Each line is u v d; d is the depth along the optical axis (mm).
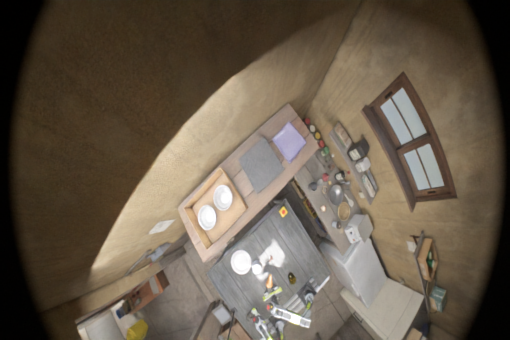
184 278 2005
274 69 506
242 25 270
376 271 1221
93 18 64
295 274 1233
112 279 641
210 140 559
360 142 925
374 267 1236
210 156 660
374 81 651
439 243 448
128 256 646
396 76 492
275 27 336
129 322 1669
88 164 172
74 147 126
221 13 216
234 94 458
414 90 426
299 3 303
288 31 380
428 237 558
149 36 152
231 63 344
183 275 2016
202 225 685
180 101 310
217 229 727
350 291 1545
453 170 300
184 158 501
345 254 1394
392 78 523
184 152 475
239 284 1222
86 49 78
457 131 237
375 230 1294
